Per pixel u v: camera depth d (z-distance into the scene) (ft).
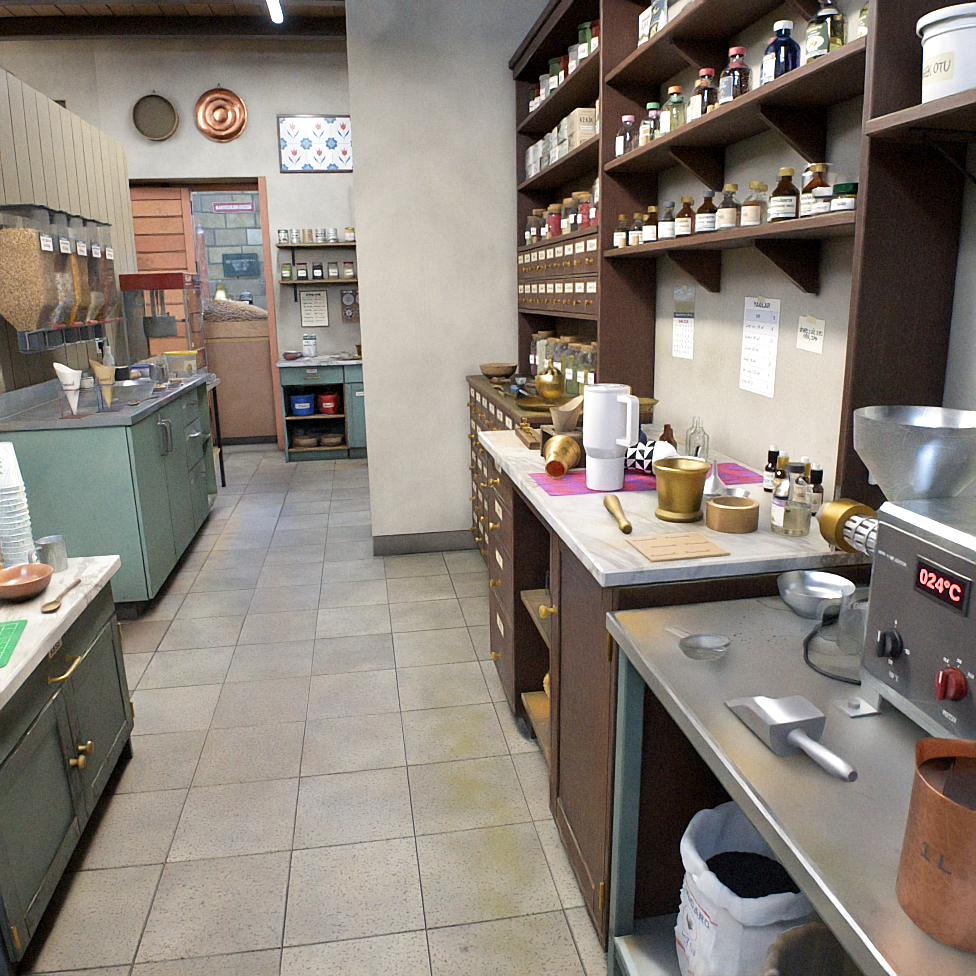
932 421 3.250
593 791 4.814
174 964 4.906
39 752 5.103
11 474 6.257
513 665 7.295
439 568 12.223
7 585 5.607
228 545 13.509
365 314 11.865
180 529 12.086
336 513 15.384
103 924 5.226
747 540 4.474
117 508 9.951
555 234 10.311
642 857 4.533
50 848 5.133
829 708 3.024
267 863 5.851
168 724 7.817
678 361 7.709
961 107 3.018
